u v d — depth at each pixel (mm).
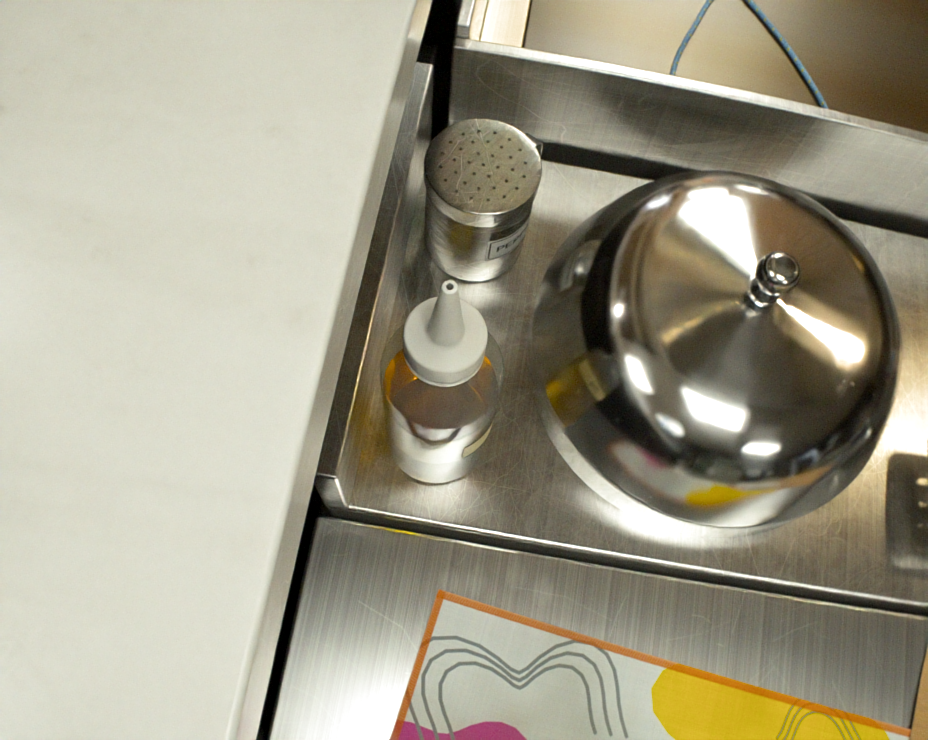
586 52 631
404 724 460
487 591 490
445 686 468
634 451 455
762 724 465
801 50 643
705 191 475
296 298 277
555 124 569
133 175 292
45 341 269
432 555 496
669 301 446
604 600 490
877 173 545
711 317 441
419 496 508
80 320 272
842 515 512
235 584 245
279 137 299
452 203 476
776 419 429
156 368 267
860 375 439
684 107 527
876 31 656
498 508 507
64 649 236
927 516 513
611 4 650
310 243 284
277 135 299
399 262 537
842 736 463
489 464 516
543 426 526
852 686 476
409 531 502
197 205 288
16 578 243
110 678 234
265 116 302
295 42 315
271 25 318
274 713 463
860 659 482
